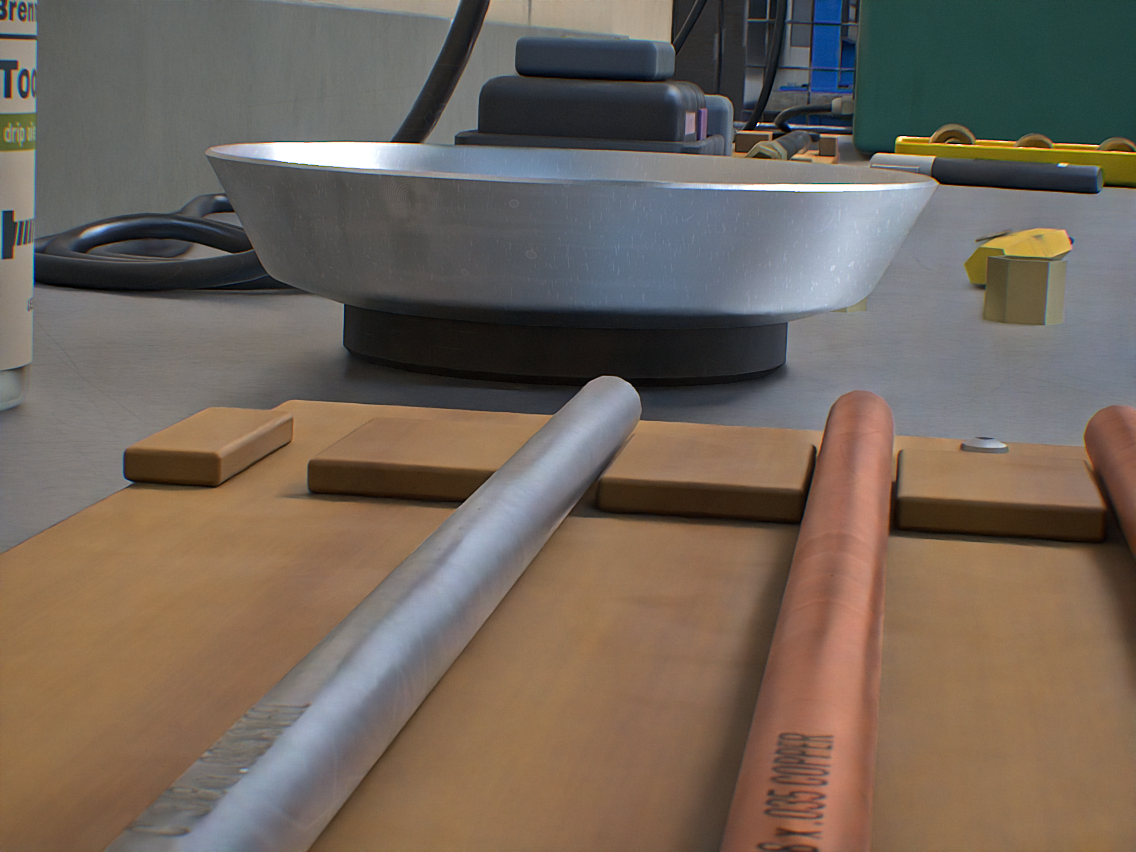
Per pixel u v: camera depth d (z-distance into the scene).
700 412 0.471
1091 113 1.724
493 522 0.259
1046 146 1.547
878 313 0.673
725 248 0.478
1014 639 0.257
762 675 0.237
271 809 0.163
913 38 1.733
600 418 0.339
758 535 0.307
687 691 0.230
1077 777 0.207
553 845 0.184
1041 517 0.311
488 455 0.330
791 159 1.193
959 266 0.845
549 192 0.466
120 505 0.309
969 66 1.731
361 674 0.195
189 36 0.934
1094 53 1.719
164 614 0.252
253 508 0.311
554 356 0.498
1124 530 0.298
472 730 0.214
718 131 1.059
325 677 0.191
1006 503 0.312
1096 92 1.722
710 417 0.465
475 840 0.184
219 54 0.975
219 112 0.980
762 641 0.251
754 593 0.274
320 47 1.140
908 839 0.189
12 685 0.222
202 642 0.241
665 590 0.273
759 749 0.180
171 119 0.917
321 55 1.143
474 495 0.275
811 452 0.345
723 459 0.335
